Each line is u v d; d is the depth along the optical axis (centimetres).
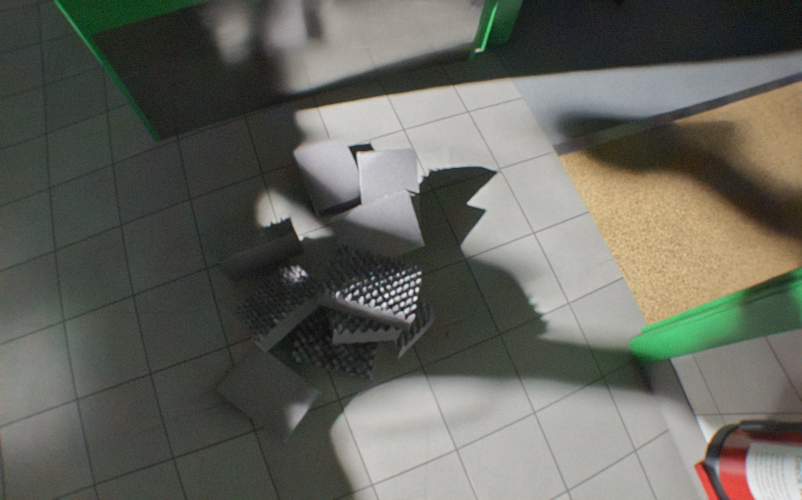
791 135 134.6
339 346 95.3
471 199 114.7
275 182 112.4
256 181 112.1
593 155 122.8
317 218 109.8
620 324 106.1
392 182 102.6
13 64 120.9
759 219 120.9
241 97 111.1
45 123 114.2
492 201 115.0
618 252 112.9
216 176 111.9
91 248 102.7
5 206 104.6
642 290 109.7
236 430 91.6
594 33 141.4
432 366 99.7
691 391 87.0
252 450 90.5
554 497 91.2
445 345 101.6
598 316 106.4
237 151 114.8
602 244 113.3
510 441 95.1
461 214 113.0
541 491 91.6
